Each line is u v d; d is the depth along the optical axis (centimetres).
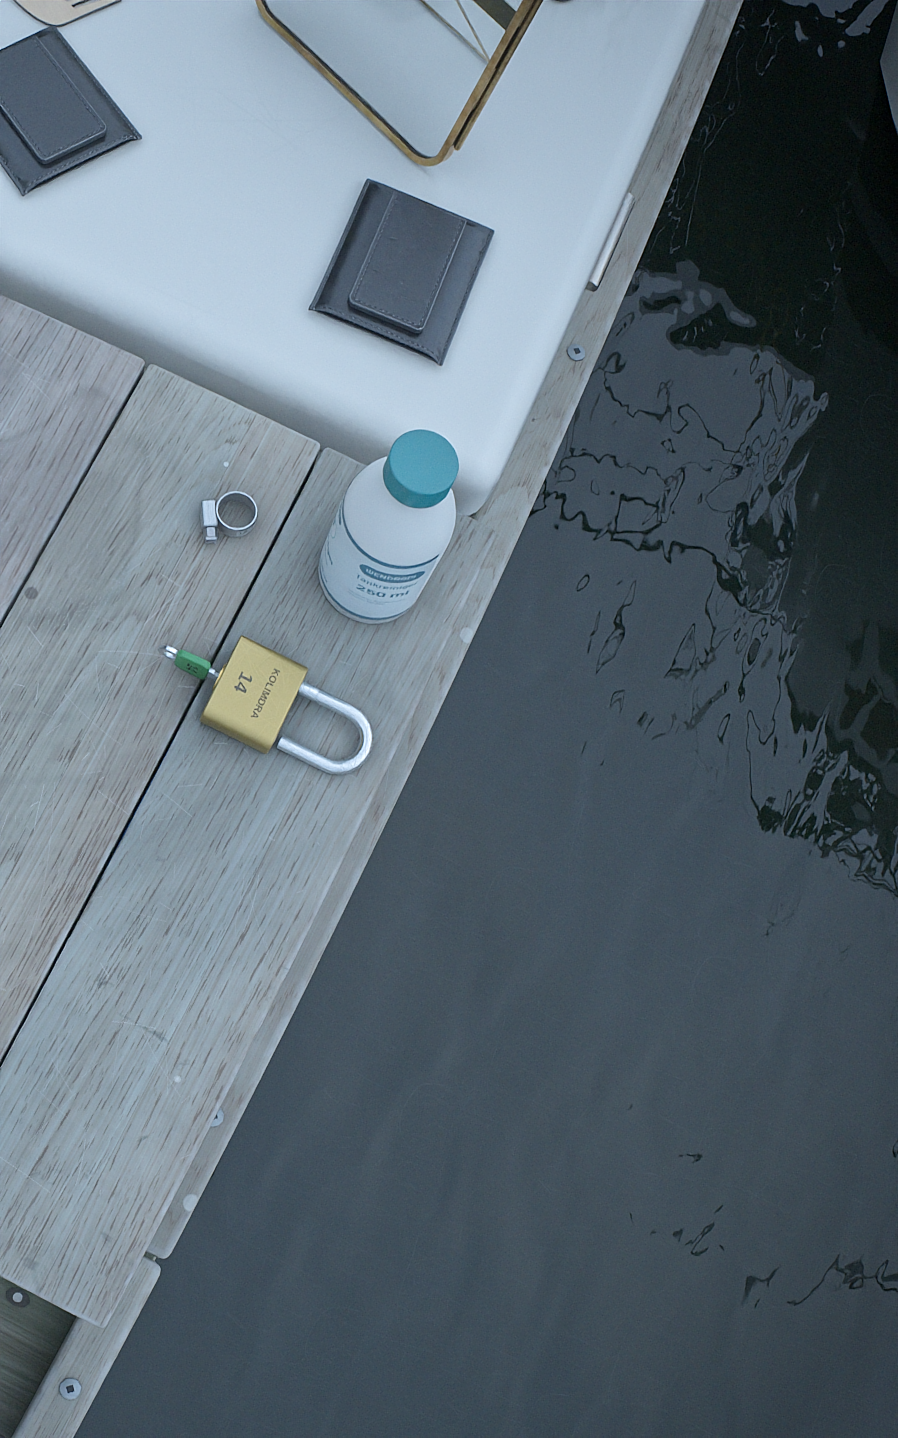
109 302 100.9
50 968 92.3
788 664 265.4
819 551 270.0
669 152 161.8
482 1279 244.3
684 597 268.5
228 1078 89.5
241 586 95.9
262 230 101.3
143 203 101.9
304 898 91.7
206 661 92.6
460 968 255.3
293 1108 251.1
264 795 93.1
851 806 259.6
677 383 277.6
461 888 258.2
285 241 101.1
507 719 264.3
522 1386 240.3
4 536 96.9
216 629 95.4
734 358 278.6
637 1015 252.8
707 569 269.5
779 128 290.2
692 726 263.3
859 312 280.7
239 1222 247.3
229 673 92.6
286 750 93.0
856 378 277.5
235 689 92.4
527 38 104.7
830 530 270.8
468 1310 243.3
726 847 258.6
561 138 102.7
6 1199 88.3
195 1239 246.9
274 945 91.1
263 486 97.3
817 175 287.7
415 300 98.3
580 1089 250.5
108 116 102.5
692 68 164.4
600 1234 245.2
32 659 95.2
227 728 92.4
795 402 276.5
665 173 161.1
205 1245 246.7
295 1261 245.8
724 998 253.0
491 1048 252.4
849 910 255.6
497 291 100.1
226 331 99.7
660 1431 237.8
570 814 260.5
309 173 102.3
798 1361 239.3
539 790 261.5
